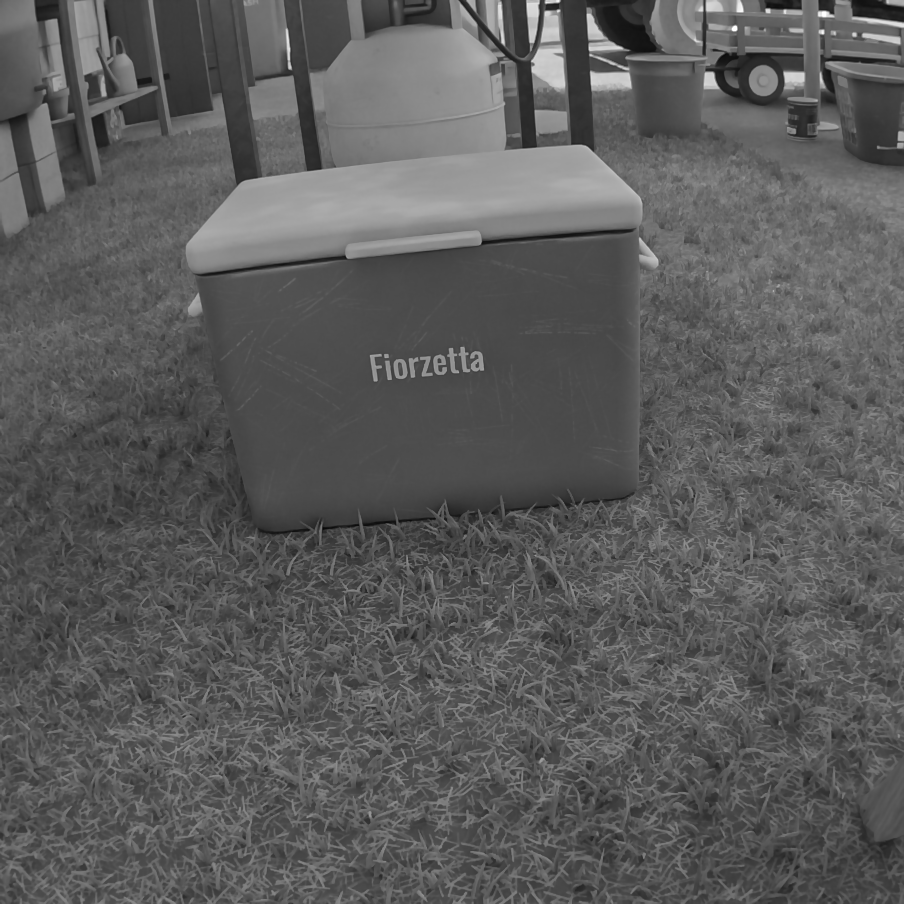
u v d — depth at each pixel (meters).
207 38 5.630
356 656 0.733
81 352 1.444
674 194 2.011
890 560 0.757
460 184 0.838
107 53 4.479
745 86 3.290
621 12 5.902
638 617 0.744
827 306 1.295
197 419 1.146
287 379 0.823
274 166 2.813
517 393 0.843
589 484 0.900
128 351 1.416
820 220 1.741
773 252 1.557
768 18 3.108
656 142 2.630
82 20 4.111
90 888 0.530
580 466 0.888
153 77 3.834
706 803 0.560
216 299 0.779
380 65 1.285
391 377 0.827
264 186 0.933
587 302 0.799
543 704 0.659
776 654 0.669
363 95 1.305
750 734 0.611
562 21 0.988
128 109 4.722
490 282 0.785
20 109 2.364
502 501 0.898
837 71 2.281
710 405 1.064
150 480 1.030
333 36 6.542
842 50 3.187
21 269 2.049
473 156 0.963
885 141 2.240
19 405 1.251
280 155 3.007
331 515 0.903
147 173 3.007
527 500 0.906
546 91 3.979
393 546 0.865
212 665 0.728
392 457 0.872
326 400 0.836
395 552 0.866
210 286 0.773
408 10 1.346
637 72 2.622
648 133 2.719
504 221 0.756
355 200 0.819
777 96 3.320
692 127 2.681
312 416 0.844
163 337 1.472
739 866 0.504
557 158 0.917
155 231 2.137
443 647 0.728
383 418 0.849
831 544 0.805
